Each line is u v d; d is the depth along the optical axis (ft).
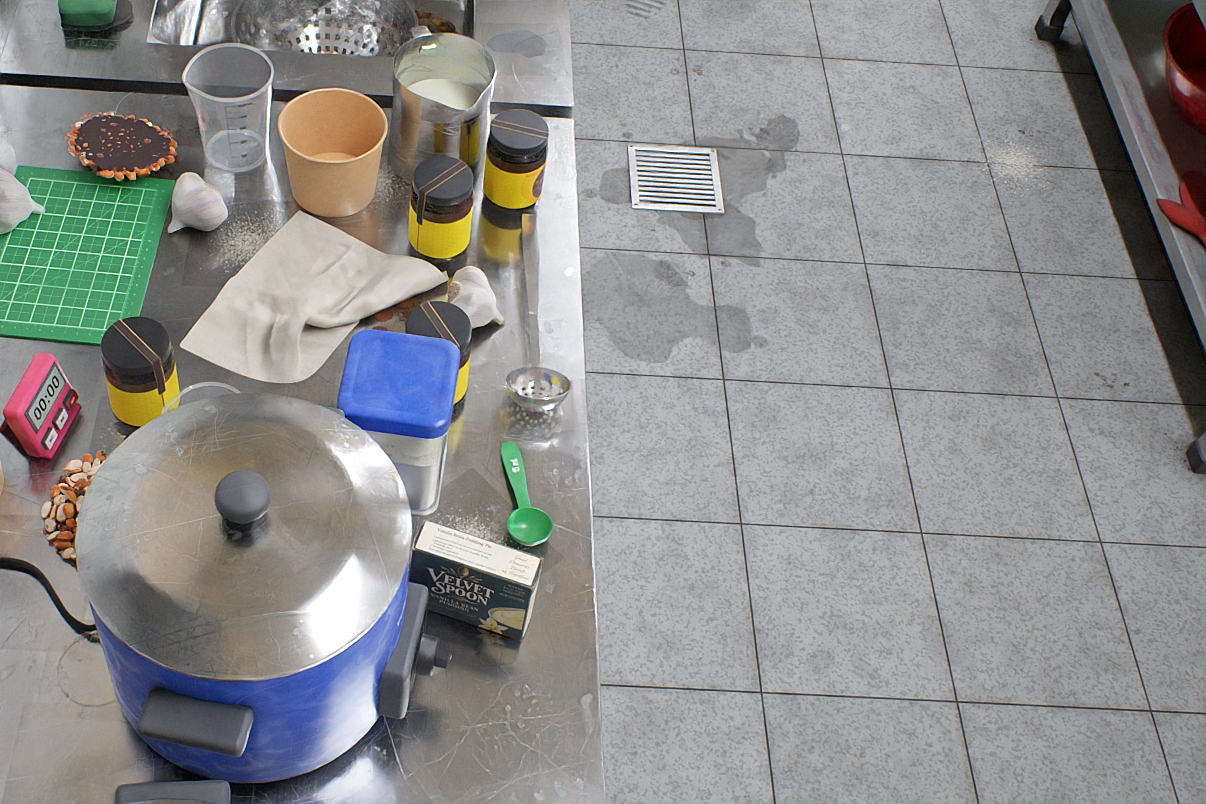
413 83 5.273
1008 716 7.075
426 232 4.899
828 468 7.932
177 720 3.361
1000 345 8.552
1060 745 6.996
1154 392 8.396
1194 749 7.023
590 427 8.013
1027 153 9.605
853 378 8.334
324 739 3.692
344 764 3.900
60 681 4.001
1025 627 7.387
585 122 9.548
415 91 5.251
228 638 3.306
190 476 3.544
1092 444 8.137
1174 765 6.965
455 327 4.426
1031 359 8.499
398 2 6.653
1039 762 6.936
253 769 3.706
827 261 8.895
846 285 8.780
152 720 3.357
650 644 7.208
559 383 4.690
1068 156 9.610
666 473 7.851
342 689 3.535
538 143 4.951
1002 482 7.940
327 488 3.547
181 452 3.590
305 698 3.453
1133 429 8.219
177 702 3.388
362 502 3.535
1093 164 9.575
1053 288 8.861
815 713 7.028
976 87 9.994
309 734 3.621
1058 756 6.960
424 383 4.096
